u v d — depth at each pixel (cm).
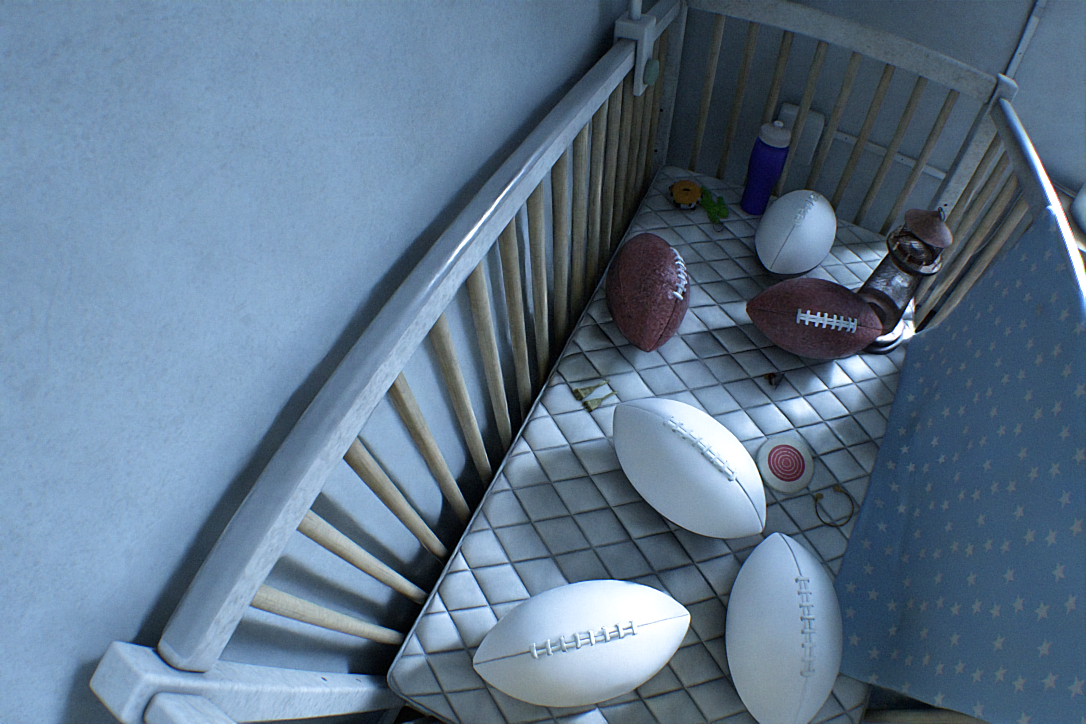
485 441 95.6
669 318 84.1
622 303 85.7
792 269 93.2
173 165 24.3
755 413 85.4
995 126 78.6
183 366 29.8
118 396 25.4
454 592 70.3
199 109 24.4
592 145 79.4
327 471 39.2
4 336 17.5
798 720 48.9
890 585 65.9
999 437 54.8
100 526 25.6
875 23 102.8
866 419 83.7
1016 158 65.2
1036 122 95.8
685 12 96.2
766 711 50.4
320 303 41.4
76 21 15.4
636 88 81.3
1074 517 35.5
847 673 60.2
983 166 79.9
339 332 45.2
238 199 29.8
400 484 67.6
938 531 61.7
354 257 43.6
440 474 64.3
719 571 70.8
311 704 45.5
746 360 91.6
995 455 54.4
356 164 39.3
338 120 35.4
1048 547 37.9
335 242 40.6
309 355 42.3
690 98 146.2
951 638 47.1
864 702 58.0
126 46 18.5
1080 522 34.3
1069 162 96.7
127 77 19.4
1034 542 40.5
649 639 53.8
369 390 41.5
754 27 91.5
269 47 26.9
